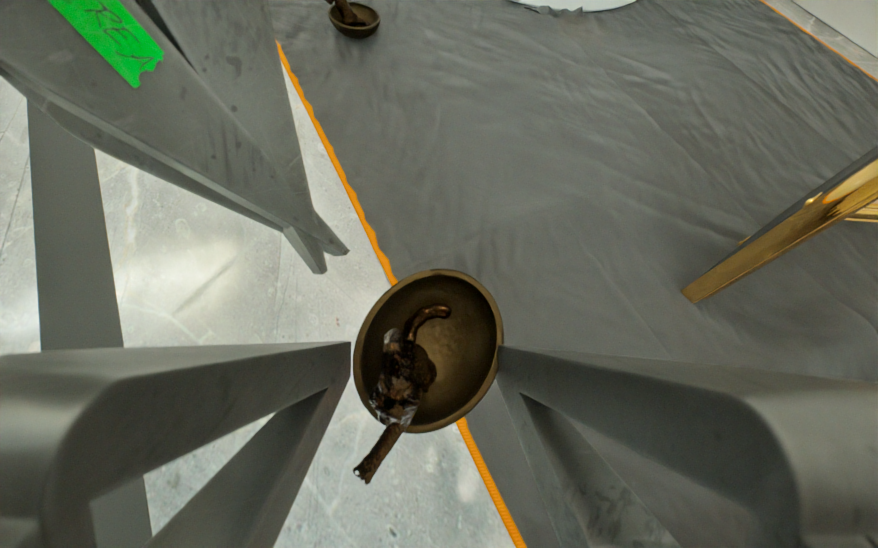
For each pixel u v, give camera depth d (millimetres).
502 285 245
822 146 332
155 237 242
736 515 195
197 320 220
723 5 429
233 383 51
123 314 218
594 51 369
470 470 196
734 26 410
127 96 60
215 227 249
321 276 239
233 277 234
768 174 310
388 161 285
